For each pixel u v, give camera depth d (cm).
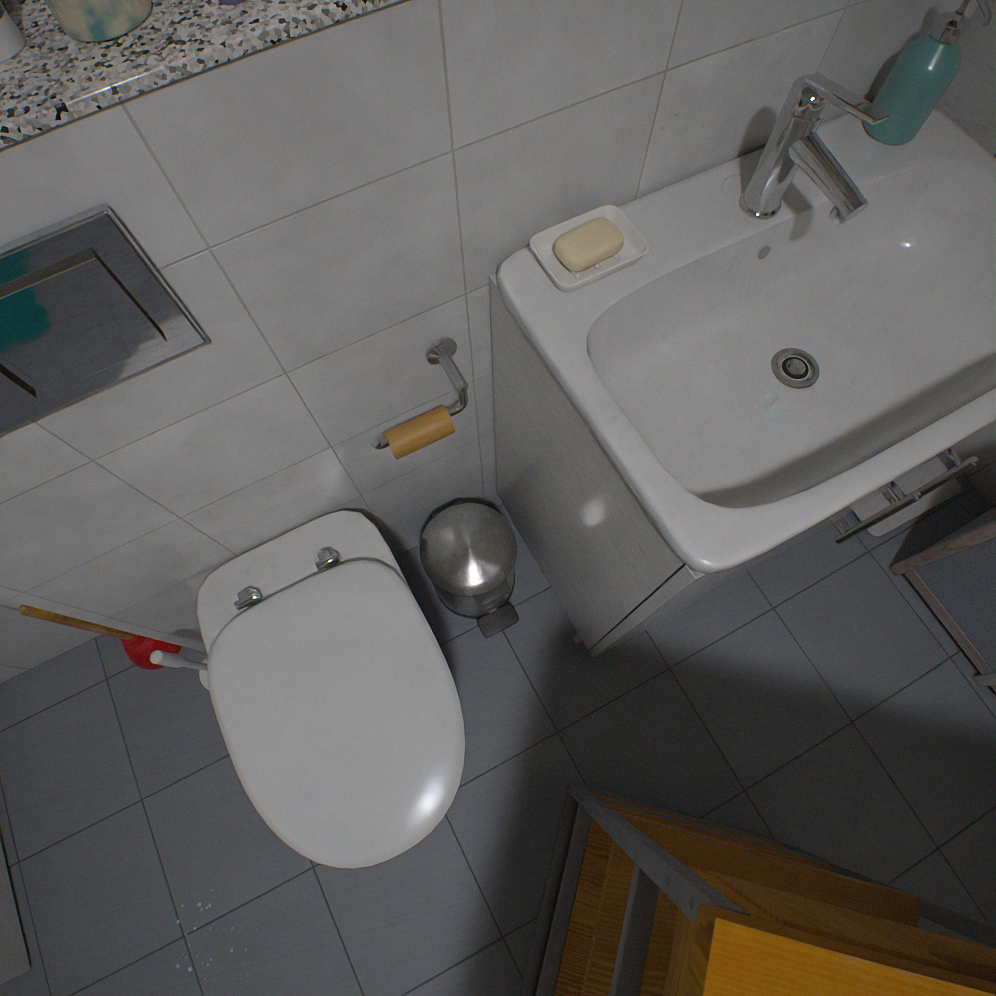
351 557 102.9
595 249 65.2
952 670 131.5
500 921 117.3
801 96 57.2
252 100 43.1
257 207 50.7
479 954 115.3
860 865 118.4
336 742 87.4
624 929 55.7
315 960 115.7
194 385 65.1
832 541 143.4
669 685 132.7
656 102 61.6
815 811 122.4
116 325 51.1
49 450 62.7
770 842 115.2
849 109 54.4
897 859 118.5
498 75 50.7
